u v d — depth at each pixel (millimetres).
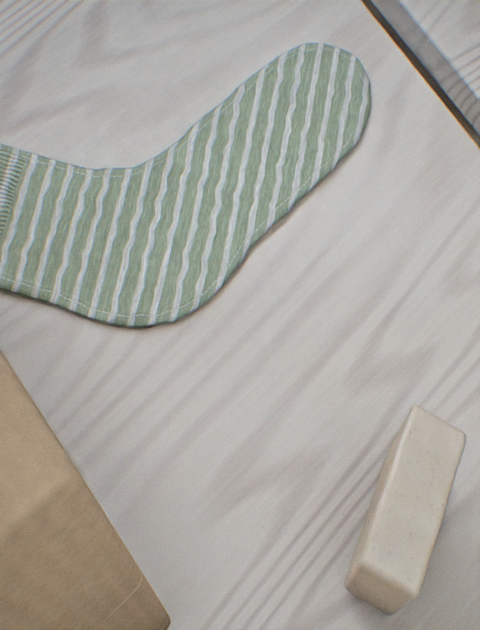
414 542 292
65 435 345
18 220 370
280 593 335
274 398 360
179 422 352
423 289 384
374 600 324
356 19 427
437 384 370
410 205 397
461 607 341
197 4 419
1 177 375
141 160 389
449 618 339
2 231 367
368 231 390
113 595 212
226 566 336
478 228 397
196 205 381
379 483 335
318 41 420
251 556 338
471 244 394
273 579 337
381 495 298
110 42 407
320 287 379
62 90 396
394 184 400
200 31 415
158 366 359
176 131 396
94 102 396
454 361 375
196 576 334
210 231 378
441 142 410
